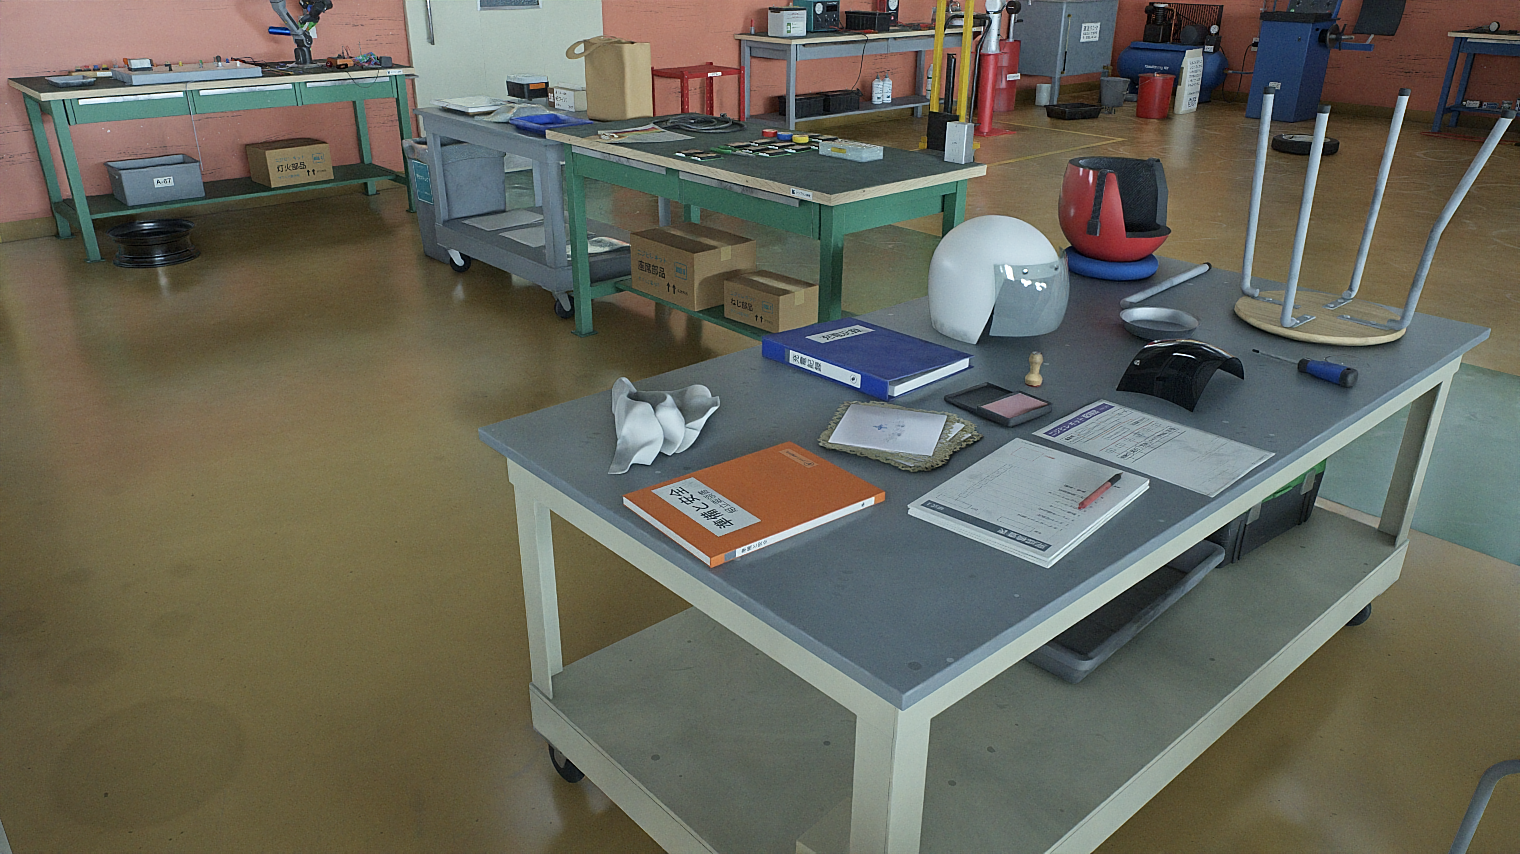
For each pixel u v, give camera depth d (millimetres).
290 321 4495
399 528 2919
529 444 1680
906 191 3310
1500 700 2280
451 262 5134
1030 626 1265
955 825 1629
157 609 2560
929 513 1455
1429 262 2054
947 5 9820
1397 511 2419
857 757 1271
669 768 1737
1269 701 2272
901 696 1127
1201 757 2115
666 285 4120
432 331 4391
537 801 1996
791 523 1427
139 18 5726
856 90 9387
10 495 3079
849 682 1236
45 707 2232
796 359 1976
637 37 7774
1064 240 5800
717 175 3381
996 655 1295
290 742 2139
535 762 2091
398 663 2374
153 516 2972
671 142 3799
